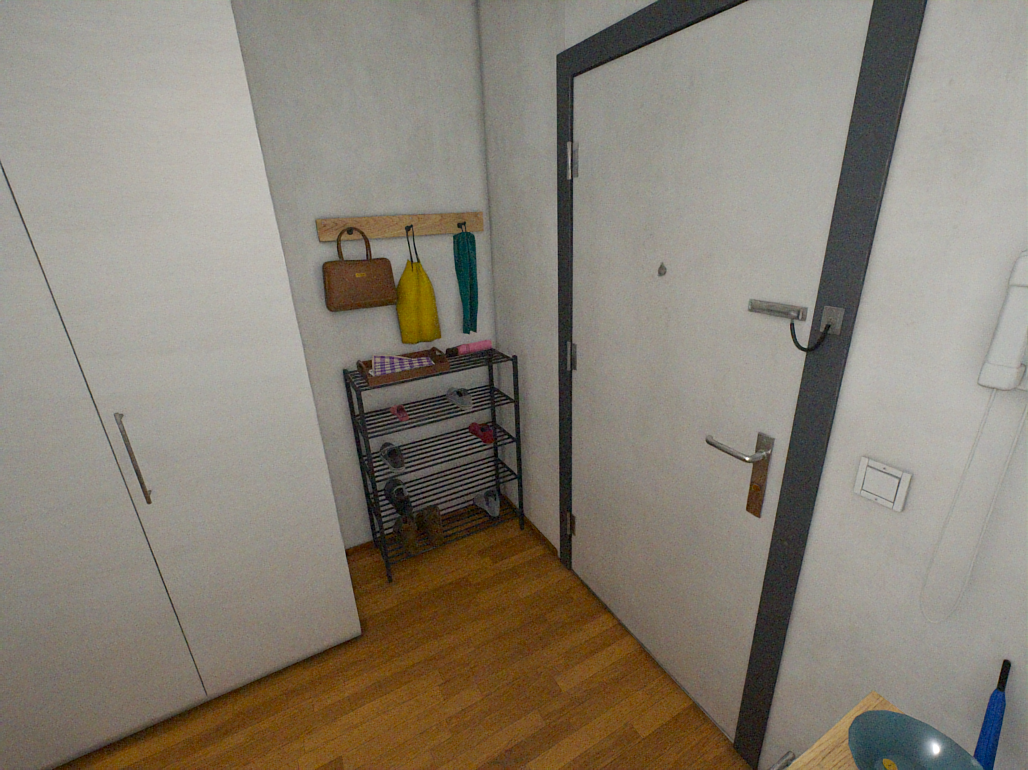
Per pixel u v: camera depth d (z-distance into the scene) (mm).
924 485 904
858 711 773
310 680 1787
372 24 1819
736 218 1137
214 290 1318
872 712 723
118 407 1290
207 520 1487
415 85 1953
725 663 1477
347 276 1929
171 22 1122
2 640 1318
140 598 1459
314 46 1751
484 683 1745
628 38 1297
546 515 2383
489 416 2616
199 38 1153
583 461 1972
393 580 2255
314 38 1745
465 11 1964
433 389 2400
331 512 1683
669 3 1164
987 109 730
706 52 1119
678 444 1463
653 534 1661
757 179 1072
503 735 1570
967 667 904
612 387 1697
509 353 2380
